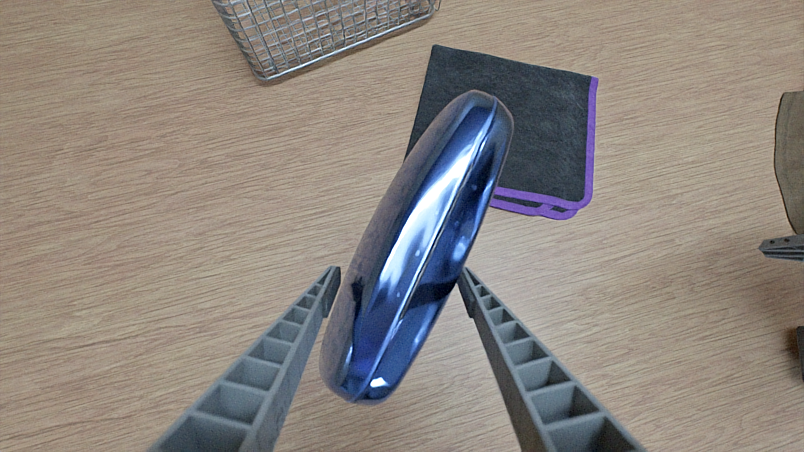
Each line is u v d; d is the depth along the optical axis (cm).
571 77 37.2
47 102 35.8
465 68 37.2
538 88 36.7
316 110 36.3
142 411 27.9
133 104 36.0
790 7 42.0
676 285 31.9
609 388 29.2
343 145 35.2
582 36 40.0
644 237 33.2
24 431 27.3
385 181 34.2
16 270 30.9
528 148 34.6
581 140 35.5
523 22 40.4
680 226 33.6
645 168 35.3
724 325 31.0
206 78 37.1
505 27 40.1
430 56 37.1
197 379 28.7
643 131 36.5
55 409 27.8
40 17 38.9
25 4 39.4
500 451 27.7
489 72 37.1
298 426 27.9
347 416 28.2
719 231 33.5
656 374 29.6
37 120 35.2
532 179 33.7
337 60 38.2
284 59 36.5
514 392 8.7
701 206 34.2
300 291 30.9
